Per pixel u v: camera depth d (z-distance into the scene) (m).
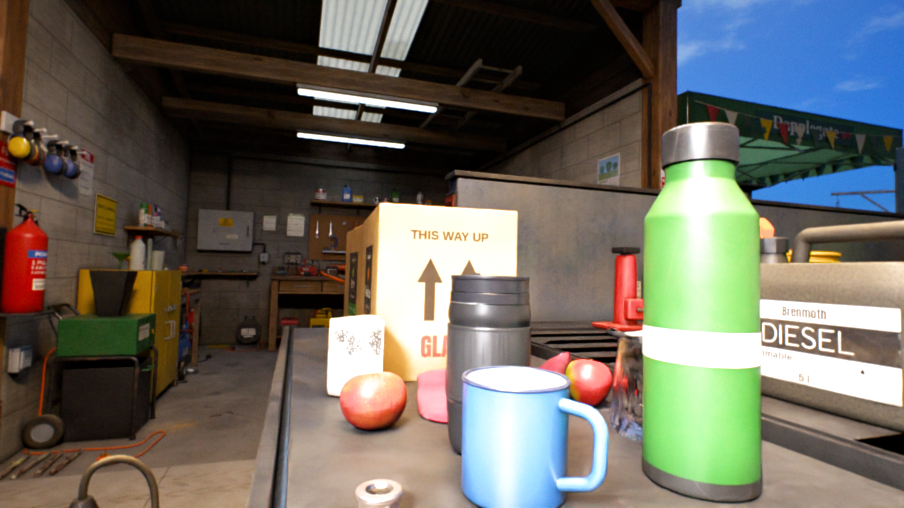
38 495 2.044
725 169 0.387
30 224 2.295
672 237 0.383
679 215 0.380
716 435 0.359
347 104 5.733
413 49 4.736
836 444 0.467
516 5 4.137
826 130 3.936
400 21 4.316
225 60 3.727
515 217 0.781
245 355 5.412
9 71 2.285
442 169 7.146
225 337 6.129
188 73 5.065
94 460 2.422
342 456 0.427
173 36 4.453
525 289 0.446
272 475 0.379
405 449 0.448
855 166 4.617
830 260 1.342
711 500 0.358
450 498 0.353
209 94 5.526
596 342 1.103
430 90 4.248
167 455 2.510
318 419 0.530
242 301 6.209
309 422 0.519
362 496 0.314
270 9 4.115
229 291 6.165
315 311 6.004
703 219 0.370
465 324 0.433
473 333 0.427
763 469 0.422
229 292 6.165
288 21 4.268
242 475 2.292
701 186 0.383
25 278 2.245
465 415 0.358
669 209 0.389
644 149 3.563
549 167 4.920
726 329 0.362
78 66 2.988
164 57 3.594
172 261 5.452
